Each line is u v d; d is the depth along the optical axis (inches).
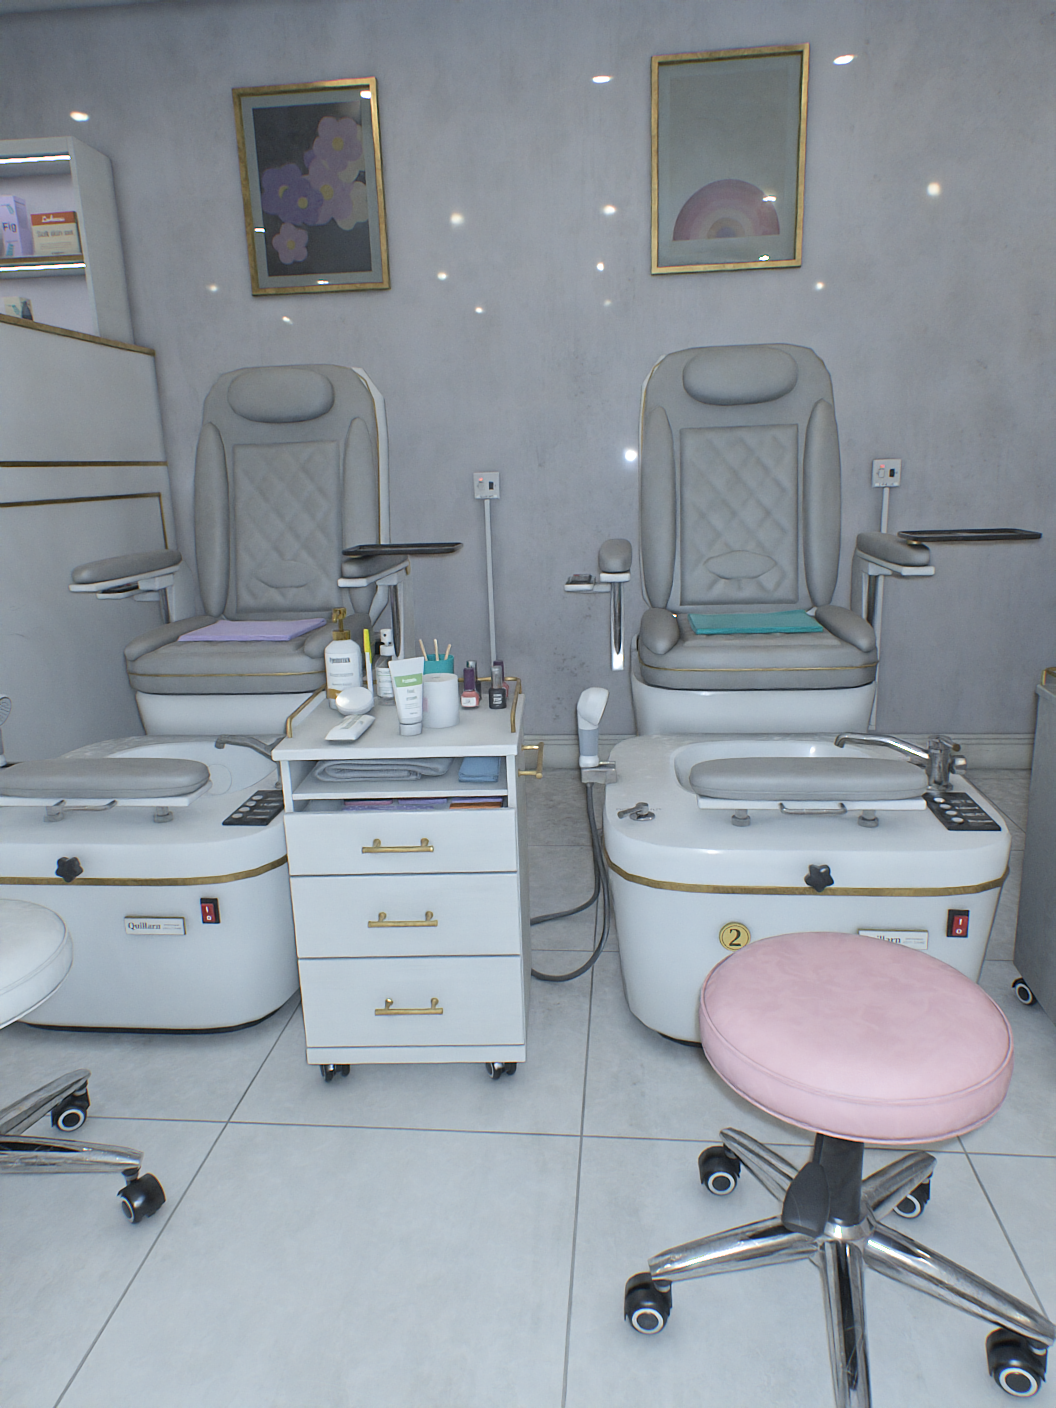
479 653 131.86
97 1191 57.68
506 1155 59.41
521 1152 59.63
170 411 127.93
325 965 62.78
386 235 119.42
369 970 62.77
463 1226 54.03
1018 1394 43.28
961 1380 44.33
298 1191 57.07
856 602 103.19
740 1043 41.38
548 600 129.09
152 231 122.53
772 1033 41.01
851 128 111.96
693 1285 49.73
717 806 64.19
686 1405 43.52
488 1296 49.47
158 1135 62.32
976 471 119.74
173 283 123.84
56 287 124.91
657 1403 43.65
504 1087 65.86
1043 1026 70.90
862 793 62.61
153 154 120.27
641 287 118.37
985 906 63.06
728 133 113.09
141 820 71.00
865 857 61.41
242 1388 45.05
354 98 116.19
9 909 55.08
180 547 132.40
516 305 120.33
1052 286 113.90
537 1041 70.95
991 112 110.20
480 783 61.57
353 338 123.27
